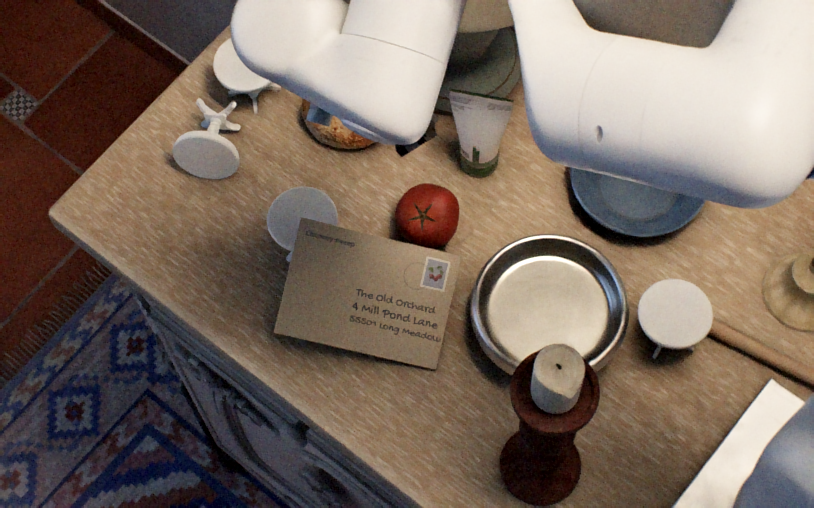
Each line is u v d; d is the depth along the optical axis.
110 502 2.395
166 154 1.536
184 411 2.455
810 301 1.396
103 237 1.498
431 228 1.434
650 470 1.370
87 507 2.393
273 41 0.981
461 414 1.402
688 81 0.821
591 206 1.463
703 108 0.810
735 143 0.799
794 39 0.814
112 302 2.545
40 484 2.413
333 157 1.525
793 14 0.822
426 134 1.160
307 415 1.410
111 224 1.504
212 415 1.971
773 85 0.802
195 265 1.480
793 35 0.815
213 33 2.451
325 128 1.506
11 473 2.423
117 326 2.525
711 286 1.445
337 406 1.411
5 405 2.474
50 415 2.463
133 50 2.767
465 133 1.441
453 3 0.966
